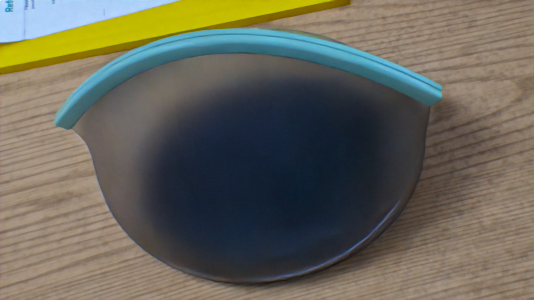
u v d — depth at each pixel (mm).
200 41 457
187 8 618
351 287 497
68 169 576
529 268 483
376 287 494
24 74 625
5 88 621
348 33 588
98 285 529
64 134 591
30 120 603
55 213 561
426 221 509
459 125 536
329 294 498
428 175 523
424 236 504
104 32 622
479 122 535
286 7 601
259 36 454
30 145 592
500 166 517
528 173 512
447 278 489
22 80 622
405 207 516
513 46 558
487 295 480
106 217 552
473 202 509
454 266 492
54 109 603
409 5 590
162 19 617
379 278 497
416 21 582
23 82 621
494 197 508
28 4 649
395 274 496
